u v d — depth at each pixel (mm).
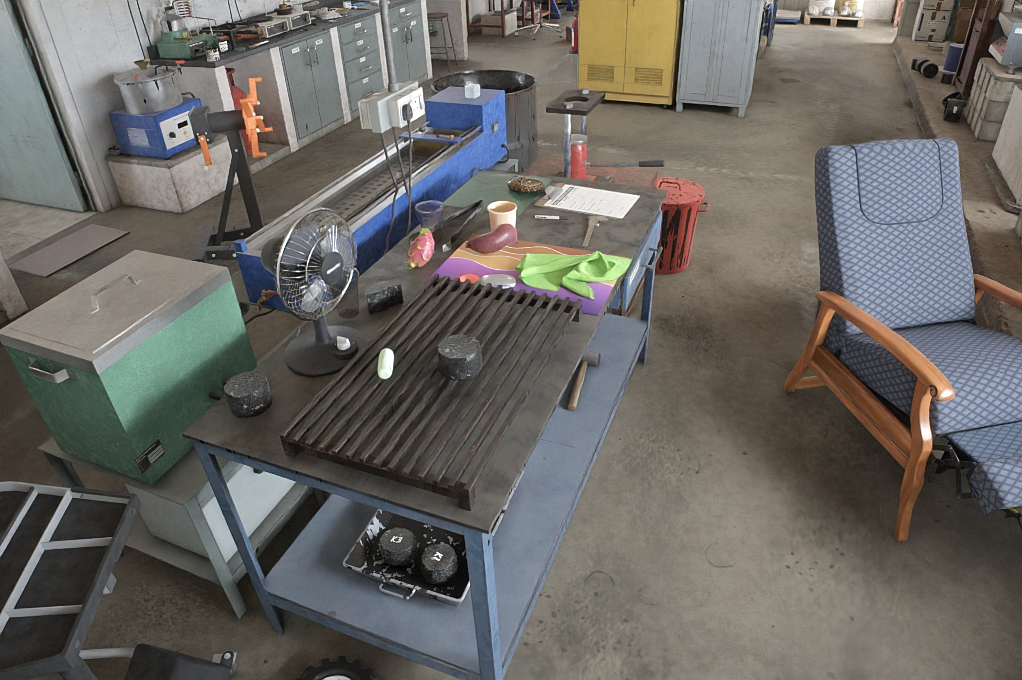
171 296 1730
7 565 1302
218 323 1867
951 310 2432
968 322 2513
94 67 4318
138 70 4257
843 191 2384
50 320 1655
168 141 4329
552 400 1563
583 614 1983
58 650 1149
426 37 7037
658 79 5916
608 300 1912
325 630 1964
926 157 2390
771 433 2585
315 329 1694
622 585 2060
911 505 2086
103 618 2004
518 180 2587
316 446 1392
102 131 4471
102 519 1400
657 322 3242
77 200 4565
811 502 2296
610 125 5737
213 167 4692
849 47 8091
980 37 5545
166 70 4269
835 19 9166
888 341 2068
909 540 2143
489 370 1566
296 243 1472
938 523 2193
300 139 5520
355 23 5872
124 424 1626
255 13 5544
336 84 5800
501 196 2542
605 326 2851
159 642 1937
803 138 5350
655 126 5682
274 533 2097
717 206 4313
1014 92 4262
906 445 2064
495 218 2235
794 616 1944
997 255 3474
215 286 1829
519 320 1843
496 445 1367
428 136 2990
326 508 2079
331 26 5541
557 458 2225
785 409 2696
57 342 1575
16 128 4407
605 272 2014
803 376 2864
